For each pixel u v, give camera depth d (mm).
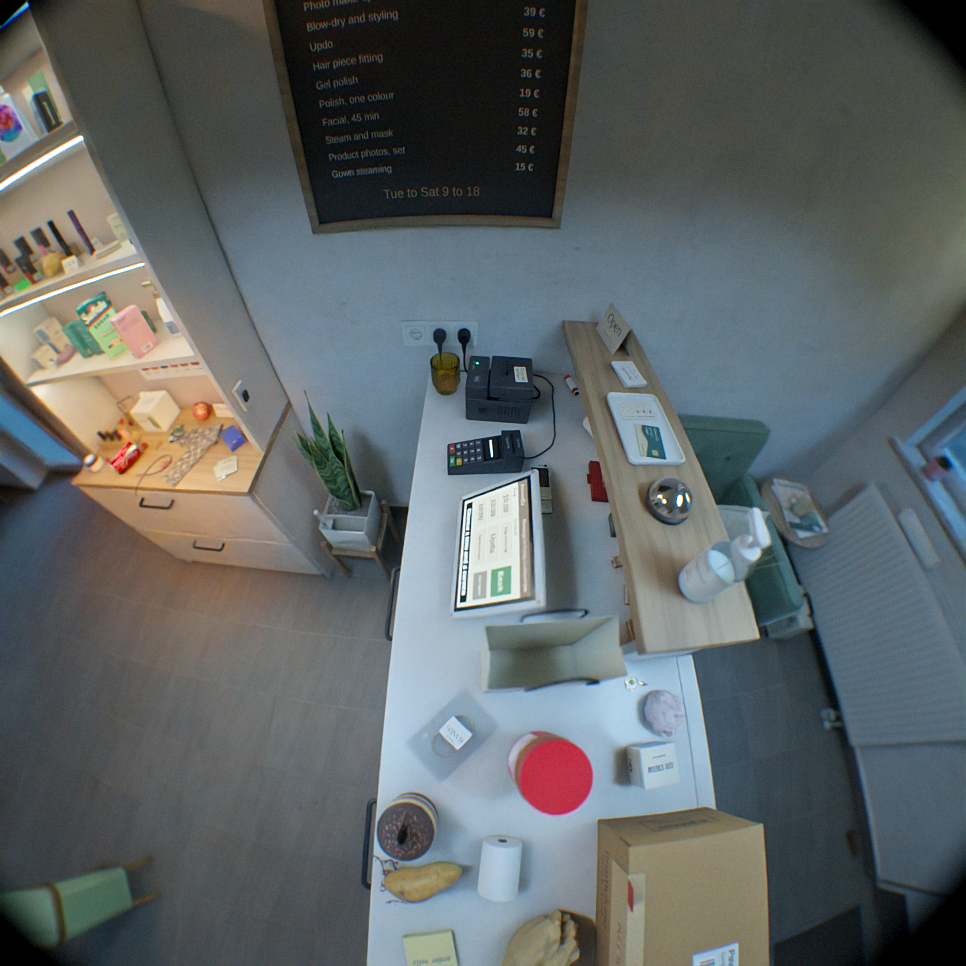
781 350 922
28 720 991
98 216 587
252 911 742
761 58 364
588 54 429
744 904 236
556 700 542
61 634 1295
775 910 664
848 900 598
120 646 1310
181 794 970
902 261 594
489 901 351
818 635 1297
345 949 699
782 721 1125
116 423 1148
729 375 1030
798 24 291
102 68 280
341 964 662
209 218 671
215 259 717
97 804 860
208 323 734
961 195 396
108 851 754
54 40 187
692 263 753
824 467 1369
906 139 369
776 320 841
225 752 1103
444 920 333
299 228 722
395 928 322
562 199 654
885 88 313
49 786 842
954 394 714
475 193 665
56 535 1660
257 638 1410
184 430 1106
